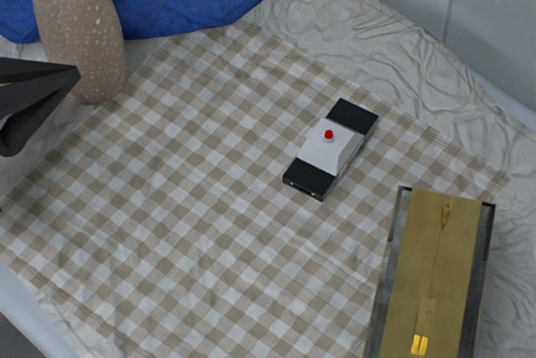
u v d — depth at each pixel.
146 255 0.900
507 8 1.124
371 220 0.917
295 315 0.871
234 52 1.013
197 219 0.918
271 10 1.041
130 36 1.016
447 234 0.768
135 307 0.875
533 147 0.956
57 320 0.871
